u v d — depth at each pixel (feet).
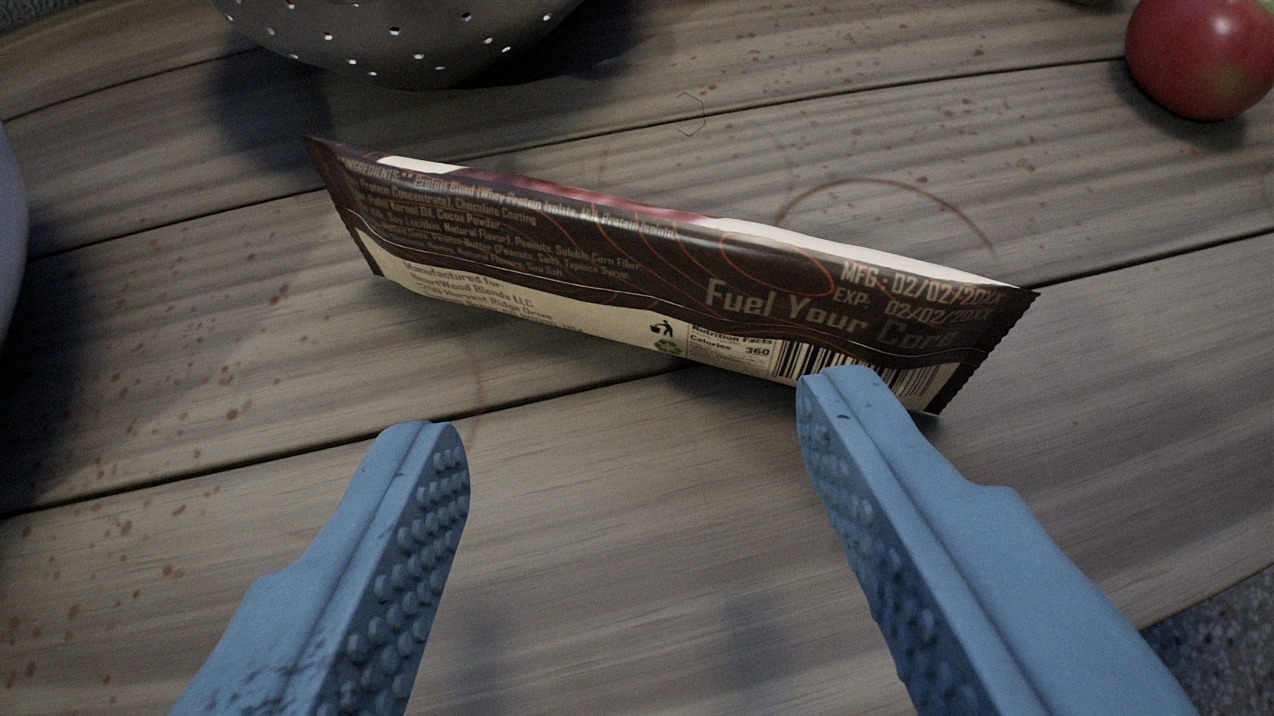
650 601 0.544
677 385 0.649
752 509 0.583
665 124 0.852
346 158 0.546
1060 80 0.900
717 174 0.801
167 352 0.681
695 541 0.569
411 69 0.766
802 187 0.787
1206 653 2.786
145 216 0.790
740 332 0.559
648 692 0.507
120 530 0.577
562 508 0.587
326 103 0.892
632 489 0.595
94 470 0.609
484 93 0.892
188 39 1.002
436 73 0.806
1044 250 0.732
